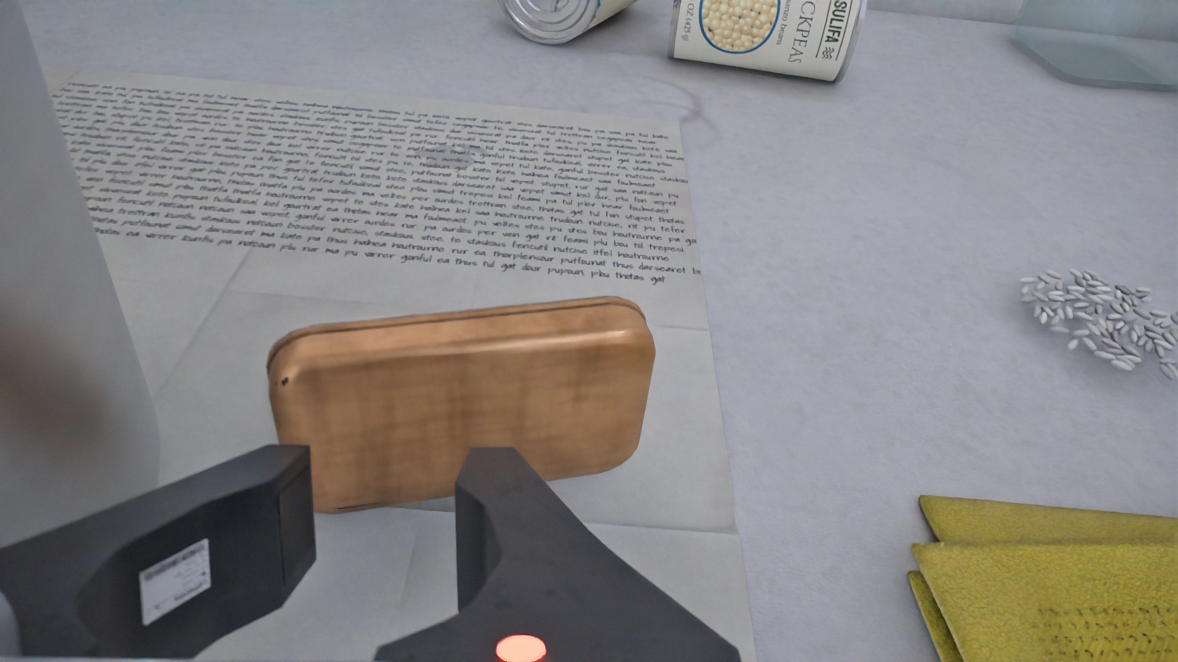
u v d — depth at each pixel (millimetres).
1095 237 398
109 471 185
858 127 478
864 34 618
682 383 287
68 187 173
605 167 410
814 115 487
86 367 174
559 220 366
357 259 329
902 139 470
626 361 205
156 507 133
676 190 397
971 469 267
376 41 520
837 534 241
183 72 459
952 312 337
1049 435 283
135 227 334
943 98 527
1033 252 382
